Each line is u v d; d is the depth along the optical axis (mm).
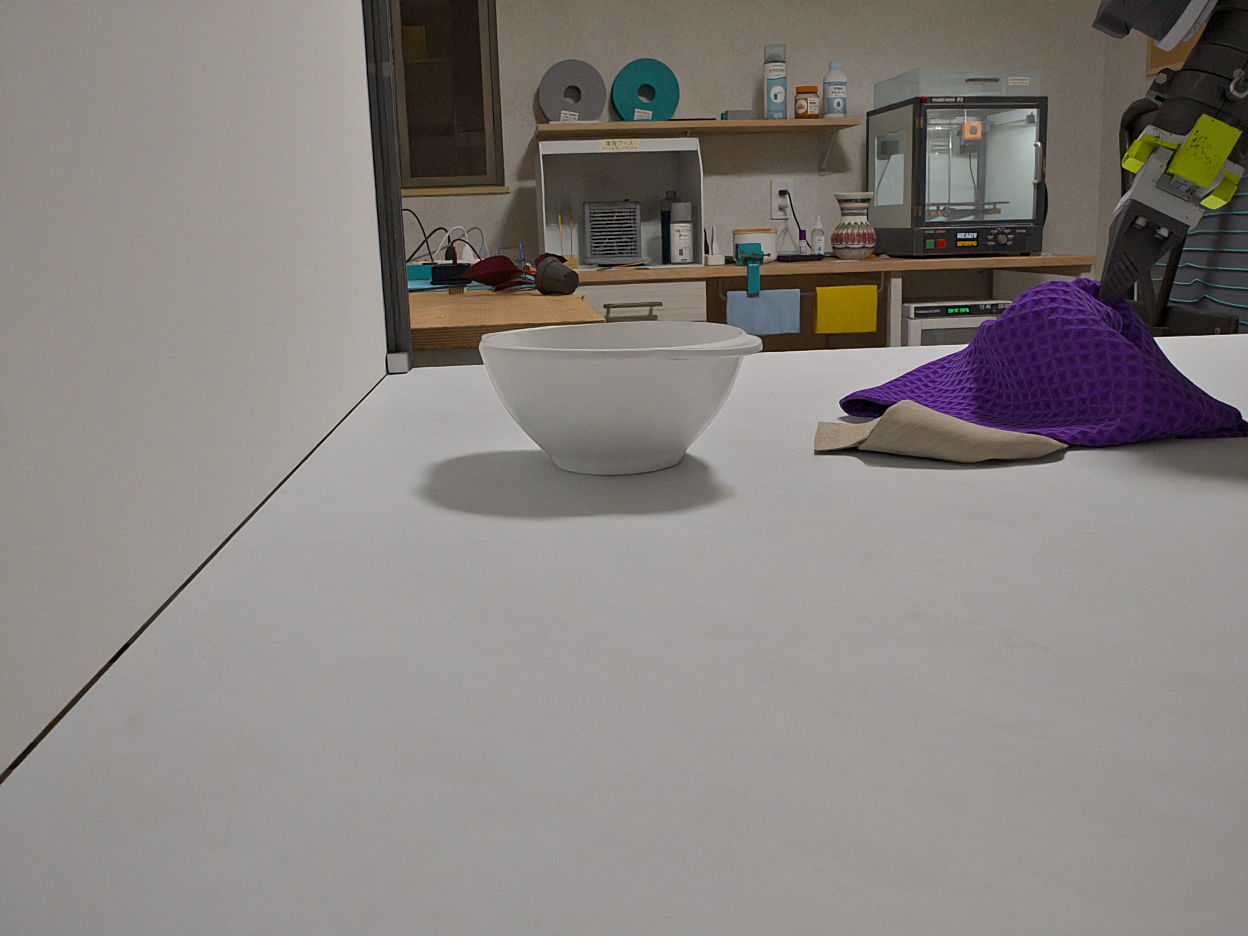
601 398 479
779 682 279
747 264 2685
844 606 333
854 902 187
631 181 3021
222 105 449
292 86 589
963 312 2840
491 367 509
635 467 515
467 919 186
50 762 246
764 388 770
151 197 359
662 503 463
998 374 622
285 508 475
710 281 3293
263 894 194
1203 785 219
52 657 269
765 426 628
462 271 1804
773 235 2795
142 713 271
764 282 3314
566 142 2702
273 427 515
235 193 465
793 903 187
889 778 229
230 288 451
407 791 230
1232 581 340
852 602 336
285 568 389
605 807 222
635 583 361
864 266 2731
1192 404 540
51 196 281
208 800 228
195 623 335
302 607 347
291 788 233
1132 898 184
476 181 3220
